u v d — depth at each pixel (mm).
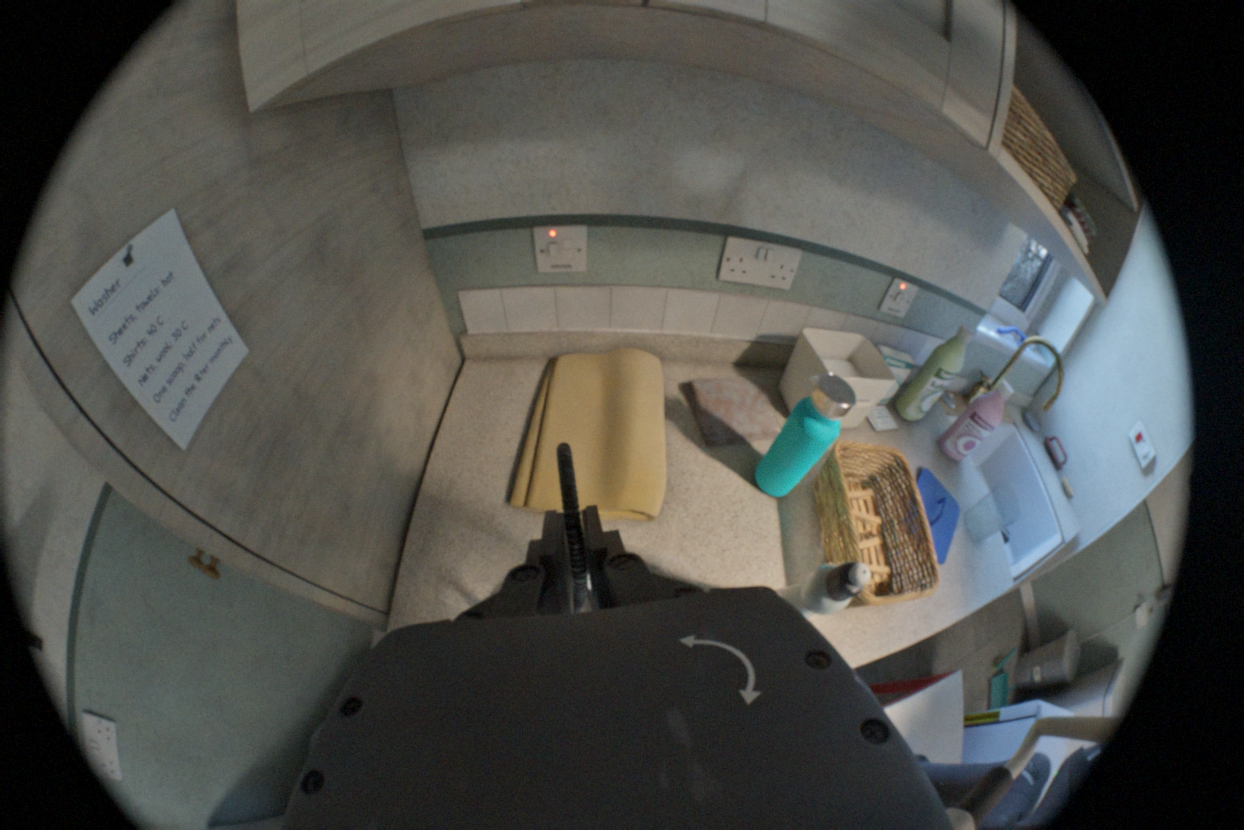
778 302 567
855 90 144
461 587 420
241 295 174
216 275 141
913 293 480
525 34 147
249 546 193
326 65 87
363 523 381
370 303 377
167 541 296
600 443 537
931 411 617
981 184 181
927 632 324
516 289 578
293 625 636
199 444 147
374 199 332
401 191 387
